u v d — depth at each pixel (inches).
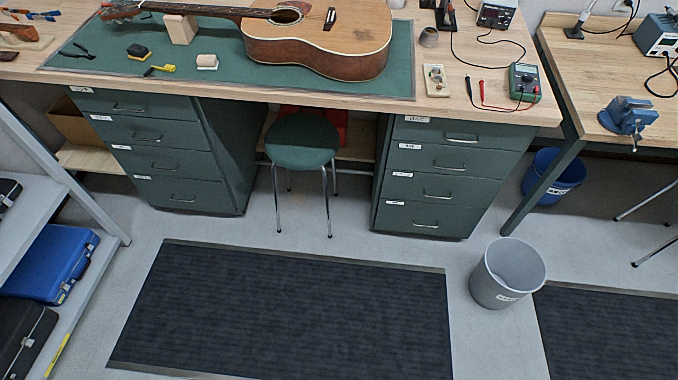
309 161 54.12
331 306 63.50
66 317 58.01
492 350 59.71
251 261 68.45
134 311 62.45
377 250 70.51
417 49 50.28
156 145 56.18
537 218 75.63
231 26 52.79
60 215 74.18
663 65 55.70
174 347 59.03
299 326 61.37
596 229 74.23
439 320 62.36
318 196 78.15
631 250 71.41
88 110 51.50
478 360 58.75
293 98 44.23
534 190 60.59
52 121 64.04
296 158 54.37
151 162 59.96
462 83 45.79
